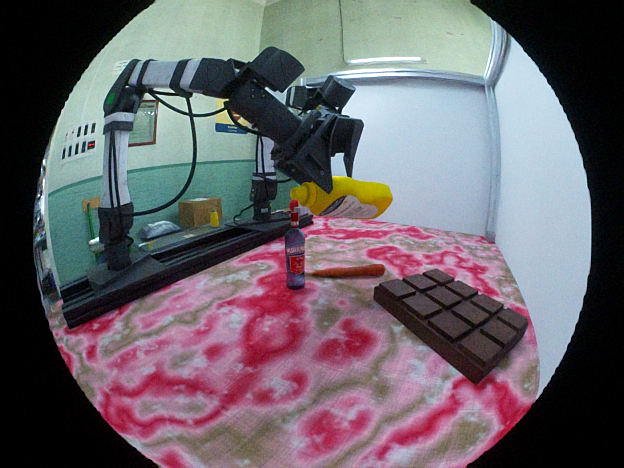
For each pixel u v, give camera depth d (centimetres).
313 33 169.8
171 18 101.2
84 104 73.0
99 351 23.0
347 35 156.6
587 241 10.5
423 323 33.2
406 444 15.9
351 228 97.5
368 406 22.4
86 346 22.1
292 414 21.6
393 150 99.1
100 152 103.0
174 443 13.6
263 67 30.2
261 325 38.1
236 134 207.3
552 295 23.1
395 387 24.8
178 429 16.1
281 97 63.3
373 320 39.5
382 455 15.0
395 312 39.6
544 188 31.7
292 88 57.3
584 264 11.1
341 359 30.7
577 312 9.6
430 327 32.0
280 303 45.0
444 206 93.7
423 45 129.9
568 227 19.7
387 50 146.0
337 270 55.3
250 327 37.4
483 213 85.3
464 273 54.9
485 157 79.3
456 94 77.9
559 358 9.8
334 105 49.7
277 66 29.7
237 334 35.4
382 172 104.0
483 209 84.9
